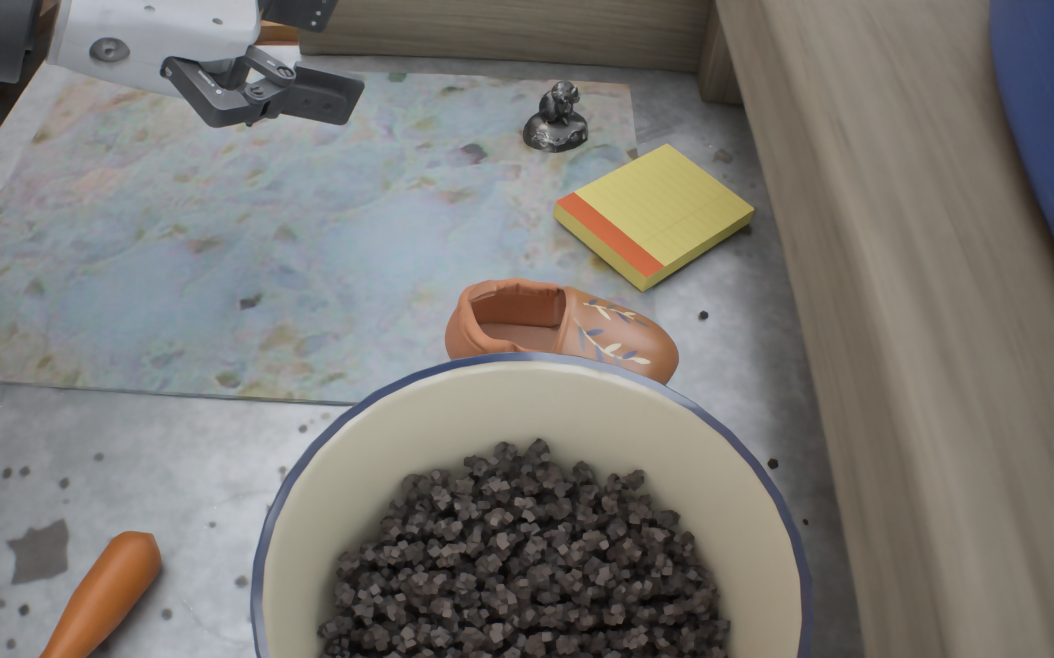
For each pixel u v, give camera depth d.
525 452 0.355
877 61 0.094
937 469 0.061
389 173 0.561
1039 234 0.077
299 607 0.286
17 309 0.470
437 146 0.581
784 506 0.288
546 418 0.340
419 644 0.314
